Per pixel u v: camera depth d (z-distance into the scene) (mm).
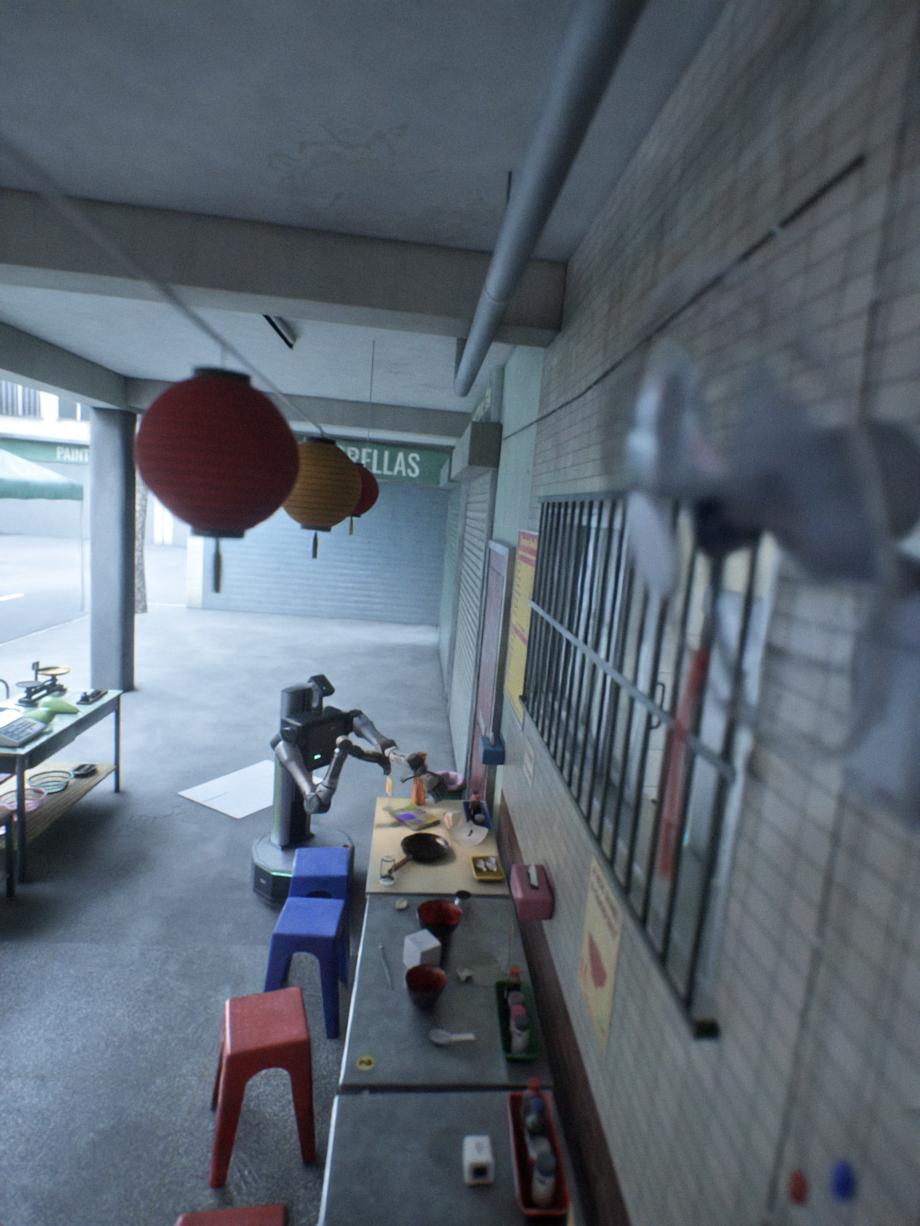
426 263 2648
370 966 2280
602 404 2016
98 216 2507
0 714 3888
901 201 773
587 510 2087
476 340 2605
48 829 4322
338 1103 1752
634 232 1815
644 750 1373
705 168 1357
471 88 1642
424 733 6789
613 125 1742
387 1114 1733
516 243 1620
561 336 2724
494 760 3396
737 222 1193
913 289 743
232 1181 2225
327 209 2403
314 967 3271
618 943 1523
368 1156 1618
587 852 1834
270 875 3640
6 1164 2215
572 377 2461
